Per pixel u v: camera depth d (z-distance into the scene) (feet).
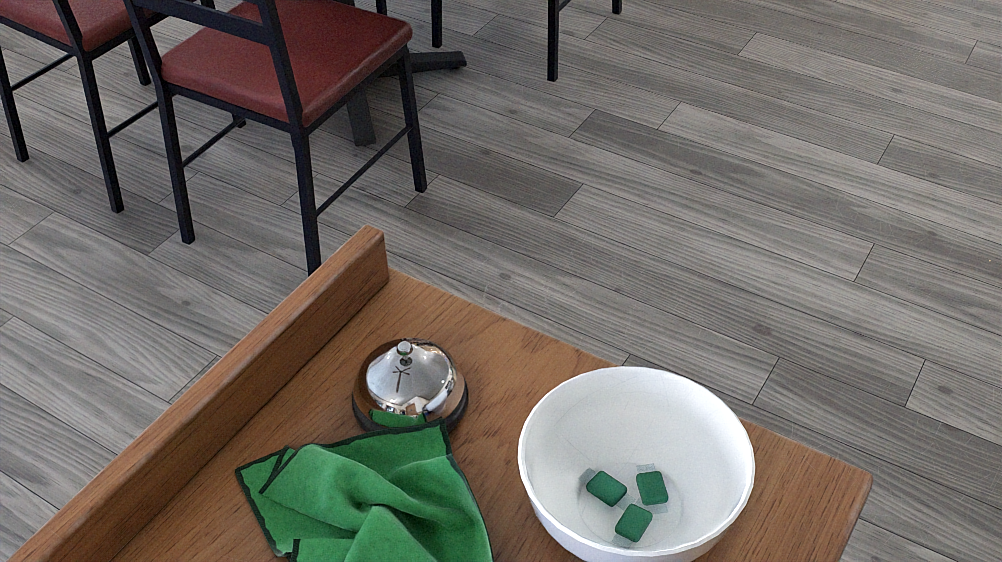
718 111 9.419
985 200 8.473
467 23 10.591
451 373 2.506
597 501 2.359
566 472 2.382
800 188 8.617
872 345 7.354
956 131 9.157
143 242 8.276
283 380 2.626
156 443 2.294
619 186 8.672
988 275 7.841
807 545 2.288
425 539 2.310
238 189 8.734
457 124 9.339
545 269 7.972
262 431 2.543
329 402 2.605
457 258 8.077
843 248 8.084
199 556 2.294
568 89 9.707
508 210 8.476
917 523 6.300
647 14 10.664
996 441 6.727
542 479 2.333
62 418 7.003
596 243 8.173
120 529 2.272
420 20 10.651
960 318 7.525
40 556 2.092
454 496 2.367
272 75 7.138
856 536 6.246
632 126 9.273
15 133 8.884
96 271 8.043
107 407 7.067
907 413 6.911
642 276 7.898
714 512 2.274
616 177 8.758
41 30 7.838
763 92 9.626
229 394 2.448
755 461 2.453
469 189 8.677
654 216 8.393
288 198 8.636
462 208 8.504
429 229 8.326
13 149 9.209
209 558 2.290
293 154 9.066
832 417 6.901
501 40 10.345
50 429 6.936
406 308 2.836
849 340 7.392
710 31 10.409
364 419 2.511
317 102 6.940
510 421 2.553
